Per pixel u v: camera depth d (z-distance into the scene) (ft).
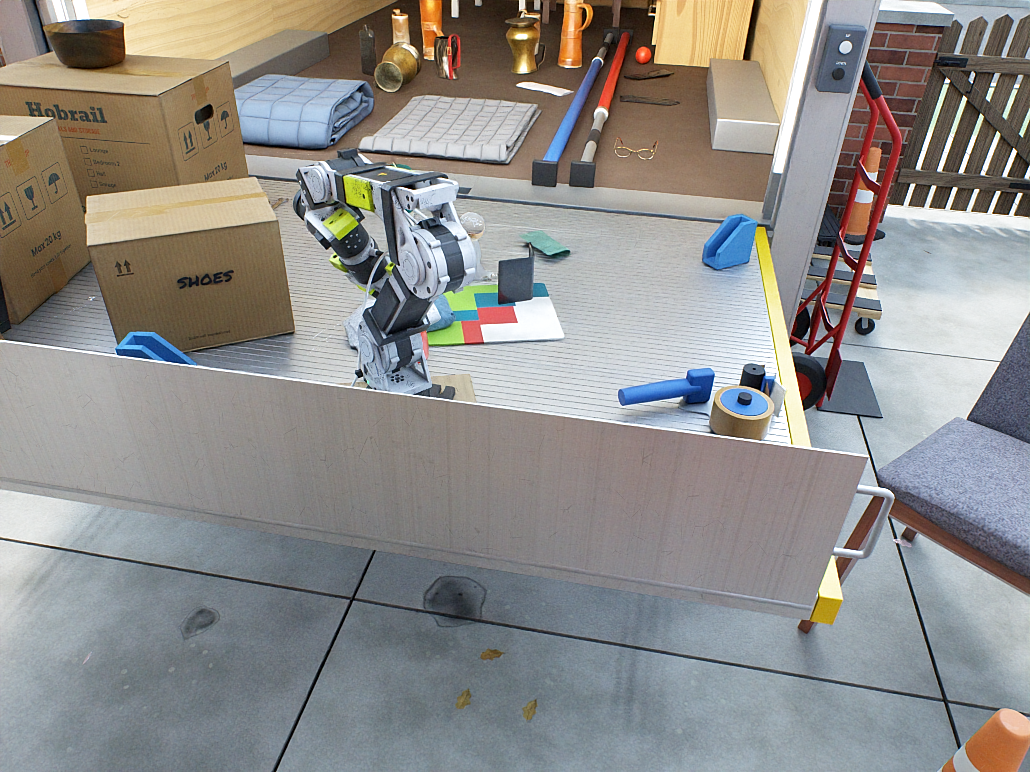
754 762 5.622
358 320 4.739
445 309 4.871
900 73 12.776
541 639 6.452
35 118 5.044
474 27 13.480
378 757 5.574
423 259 3.018
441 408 2.952
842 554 2.995
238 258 4.444
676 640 6.482
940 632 6.626
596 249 6.003
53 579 6.829
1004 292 12.006
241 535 7.328
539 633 6.501
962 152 13.710
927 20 12.232
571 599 6.808
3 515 7.456
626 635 6.509
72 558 7.035
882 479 5.536
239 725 5.746
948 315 11.336
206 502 3.513
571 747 5.678
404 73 9.702
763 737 5.785
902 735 5.830
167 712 5.816
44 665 6.117
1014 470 5.606
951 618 6.754
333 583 6.881
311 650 6.300
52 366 3.209
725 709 5.967
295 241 5.972
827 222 12.764
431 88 9.928
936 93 13.264
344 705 5.904
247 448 3.268
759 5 11.046
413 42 12.278
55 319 4.901
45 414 3.381
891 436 8.888
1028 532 4.992
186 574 6.918
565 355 4.719
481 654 6.314
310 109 7.678
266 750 5.593
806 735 5.808
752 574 3.140
